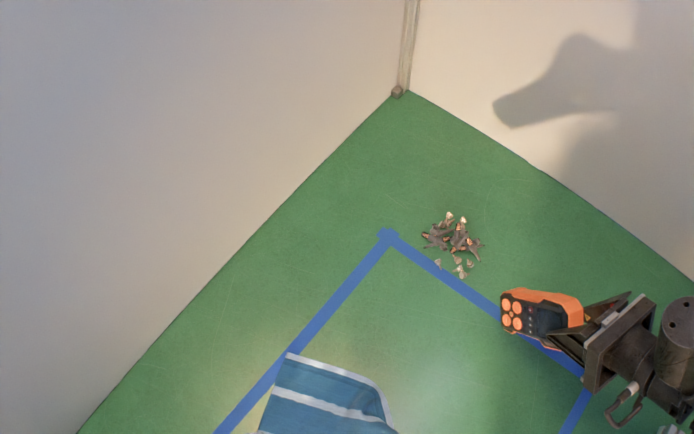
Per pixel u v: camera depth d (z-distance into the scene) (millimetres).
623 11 526
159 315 688
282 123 684
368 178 865
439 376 702
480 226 823
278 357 713
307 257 792
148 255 584
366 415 653
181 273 680
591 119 708
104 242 494
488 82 810
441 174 872
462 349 721
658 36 513
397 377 701
